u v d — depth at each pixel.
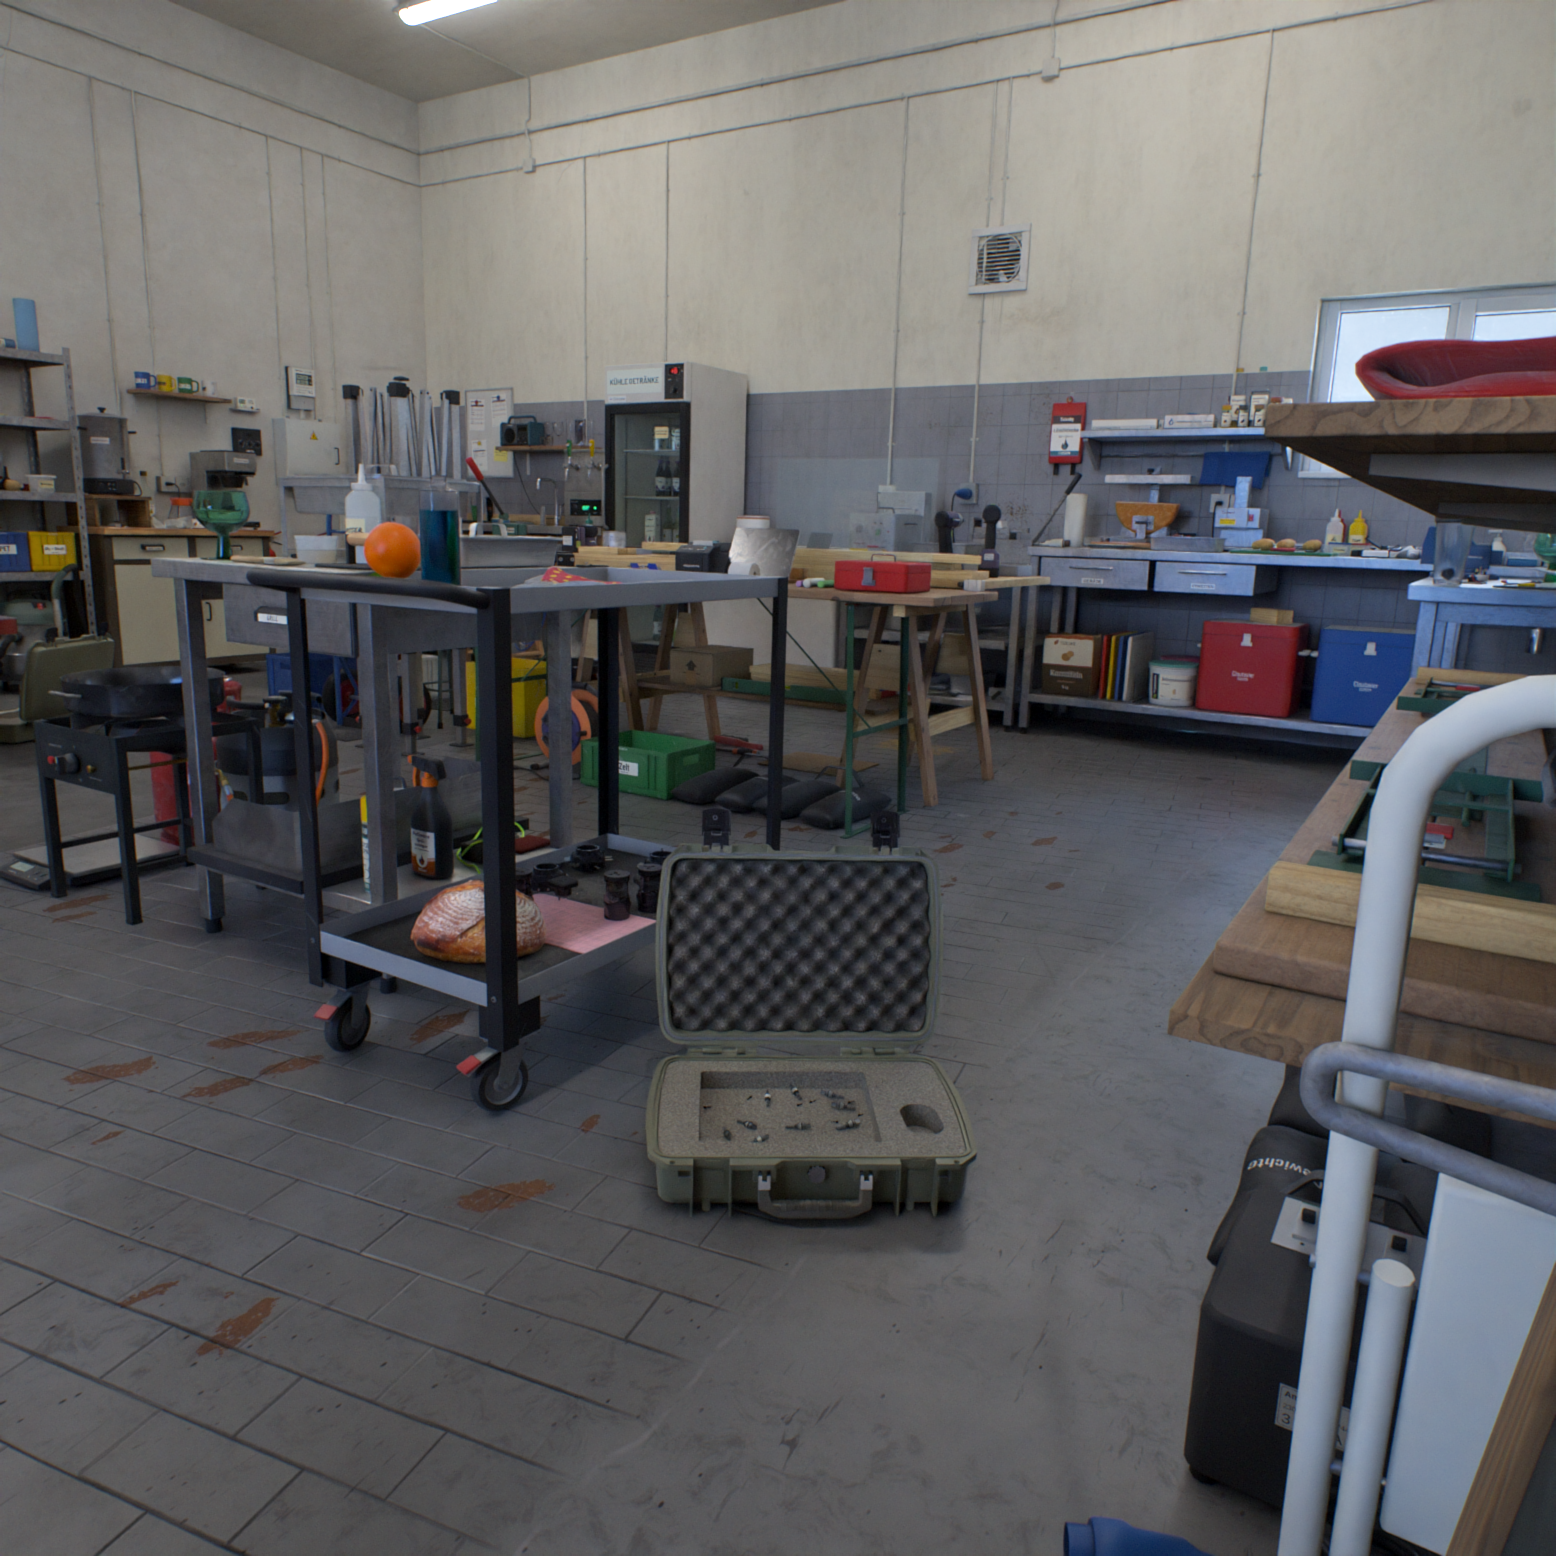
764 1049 2.139
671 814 3.852
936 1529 1.121
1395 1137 0.523
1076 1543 1.054
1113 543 5.539
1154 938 2.794
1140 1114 1.939
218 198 6.819
